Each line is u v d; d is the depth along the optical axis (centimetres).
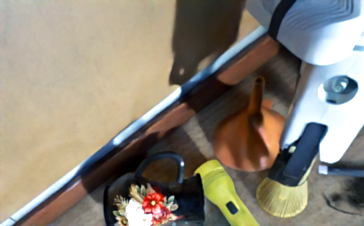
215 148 43.2
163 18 32.6
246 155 38.8
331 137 19.8
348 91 18.0
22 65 29.3
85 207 50.3
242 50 44.3
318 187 34.7
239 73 45.2
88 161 47.2
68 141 40.0
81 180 47.3
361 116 17.8
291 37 15.3
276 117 37.5
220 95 47.2
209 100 46.8
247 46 44.1
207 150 44.2
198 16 34.5
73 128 38.6
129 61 34.8
